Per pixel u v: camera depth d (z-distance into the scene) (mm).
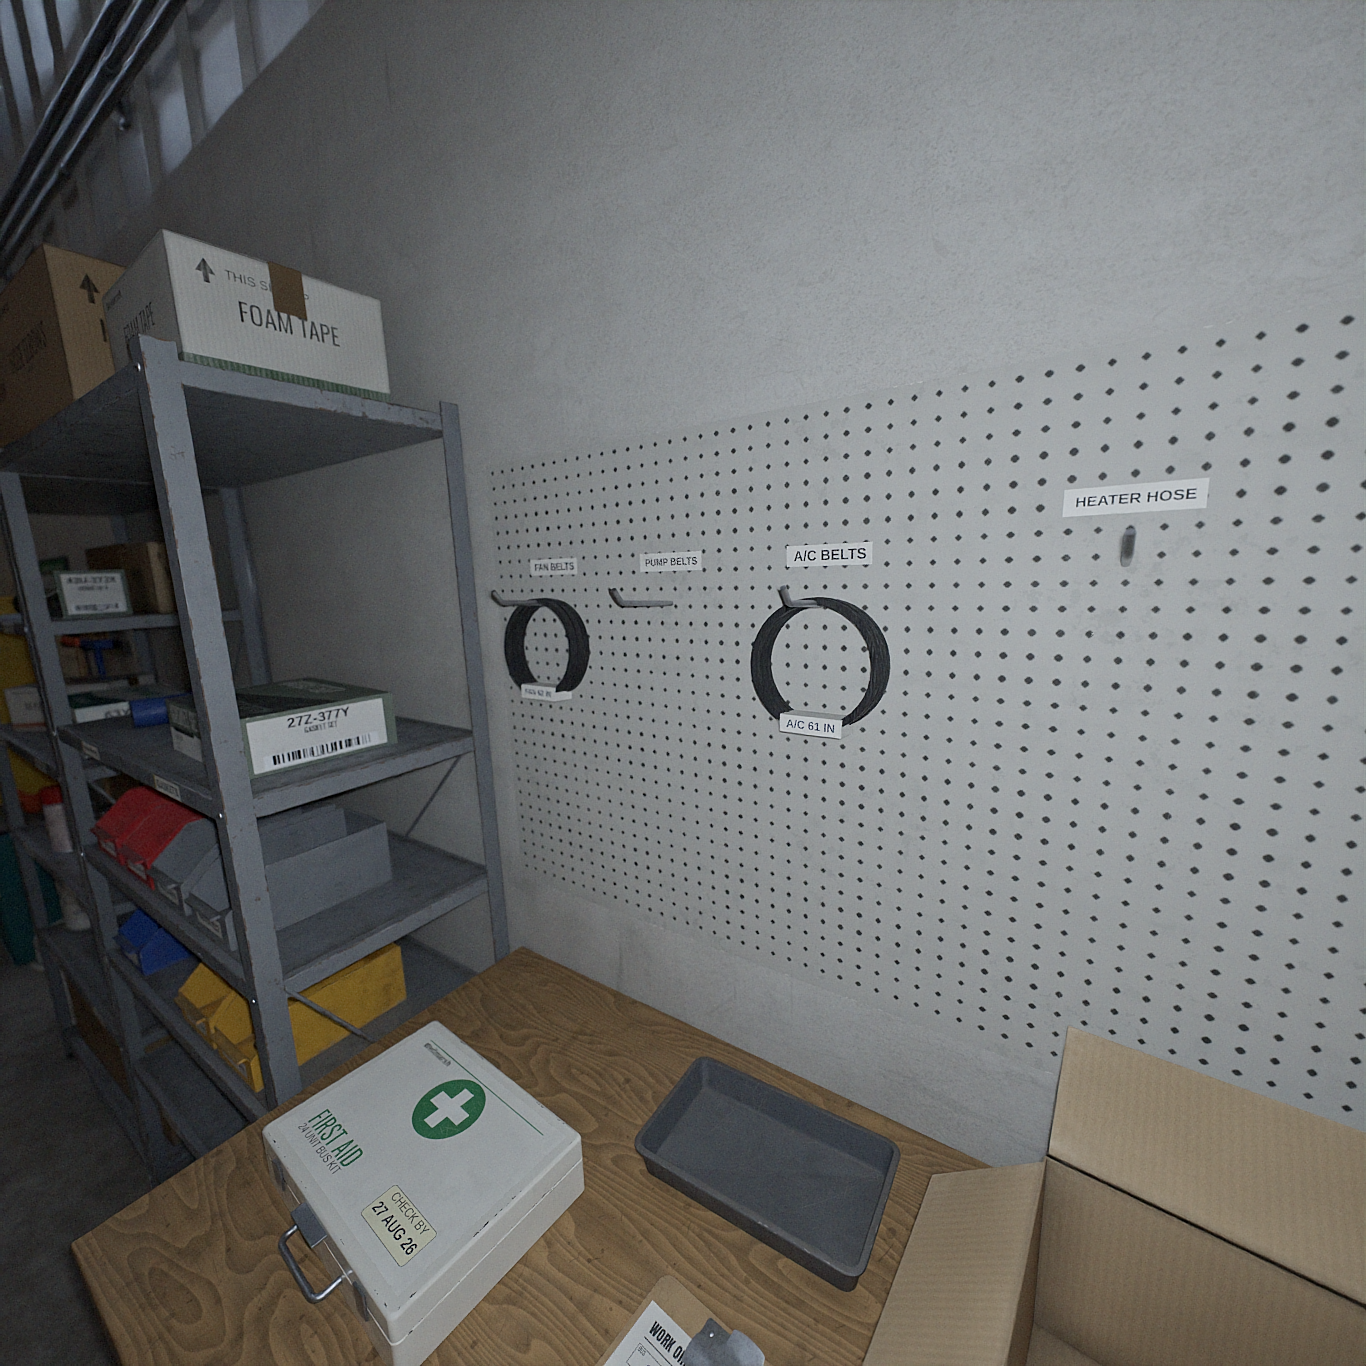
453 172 1046
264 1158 842
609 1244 719
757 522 807
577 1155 764
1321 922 558
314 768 1041
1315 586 524
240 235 1476
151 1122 1653
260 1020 938
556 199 935
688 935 999
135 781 2048
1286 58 501
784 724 772
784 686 825
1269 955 583
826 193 716
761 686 788
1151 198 560
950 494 671
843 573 754
